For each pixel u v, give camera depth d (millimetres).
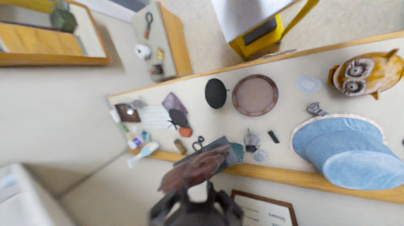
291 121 428
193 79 520
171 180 250
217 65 1293
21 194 287
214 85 400
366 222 317
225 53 1209
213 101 427
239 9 346
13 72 520
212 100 427
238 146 532
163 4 1247
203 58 1323
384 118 320
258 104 446
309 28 886
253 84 424
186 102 590
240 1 337
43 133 604
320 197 404
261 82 410
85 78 776
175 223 106
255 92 432
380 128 324
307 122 400
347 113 351
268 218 374
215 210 148
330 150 308
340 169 305
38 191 373
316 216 357
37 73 588
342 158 289
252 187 493
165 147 838
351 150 275
